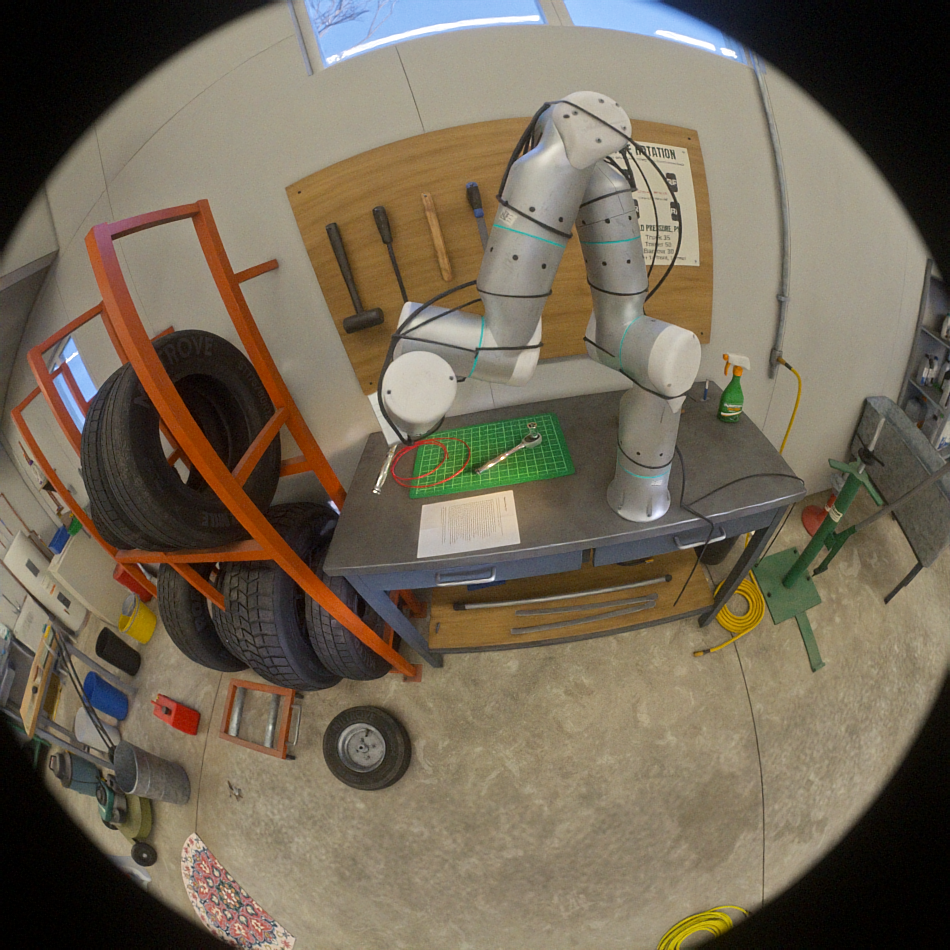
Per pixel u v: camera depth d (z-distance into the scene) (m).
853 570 0.998
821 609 0.987
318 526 1.266
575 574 1.391
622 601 1.236
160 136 0.334
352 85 0.427
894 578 0.770
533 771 1.002
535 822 0.832
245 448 1.011
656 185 0.606
